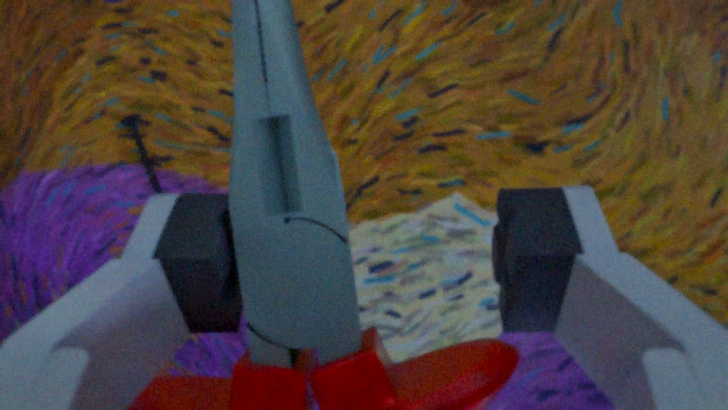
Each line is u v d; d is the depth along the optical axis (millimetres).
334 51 191
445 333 179
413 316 181
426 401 81
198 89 200
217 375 193
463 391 82
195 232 85
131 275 78
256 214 88
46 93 214
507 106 179
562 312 84
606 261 75
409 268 182
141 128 204
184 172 199
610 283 72
